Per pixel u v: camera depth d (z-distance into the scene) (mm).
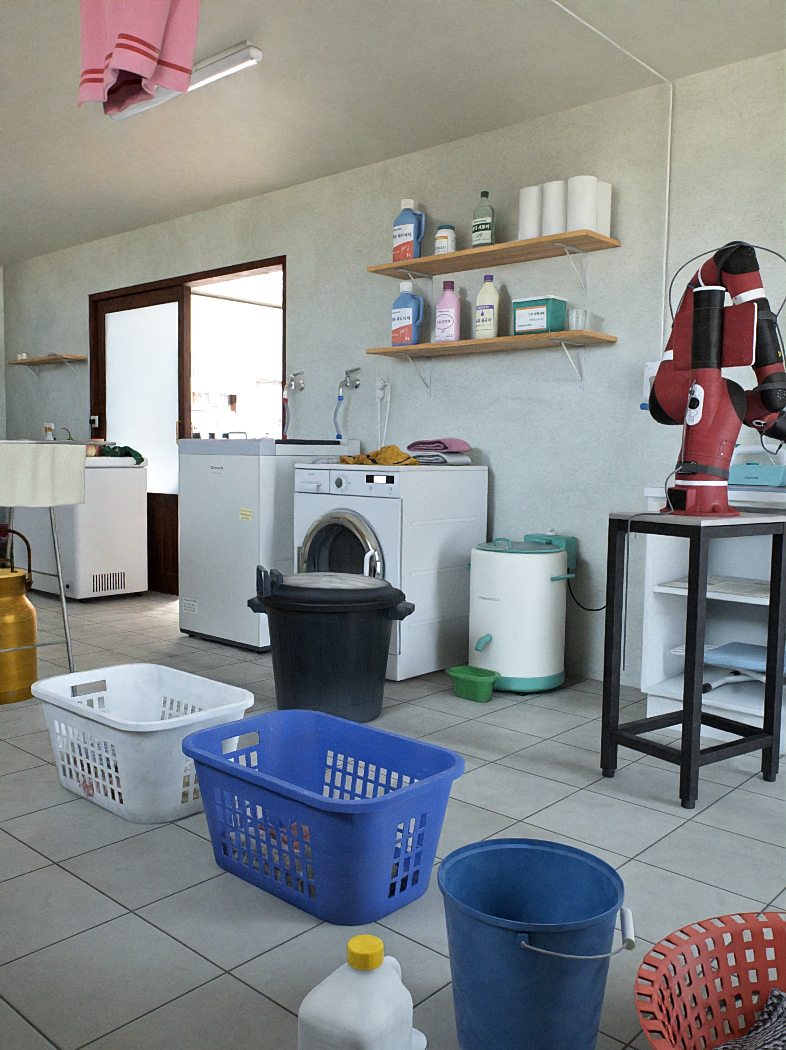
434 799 1803
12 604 3208
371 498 3561
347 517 3595
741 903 1839
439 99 3525
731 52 3080
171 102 3594
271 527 3987
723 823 2239
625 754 2746
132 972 1568
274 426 8997
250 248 4952
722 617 3282
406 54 3131
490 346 3727
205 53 3145
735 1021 1056
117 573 5363
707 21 2863
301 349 4720
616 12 2813
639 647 3520
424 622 3619
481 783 2488
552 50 3084
